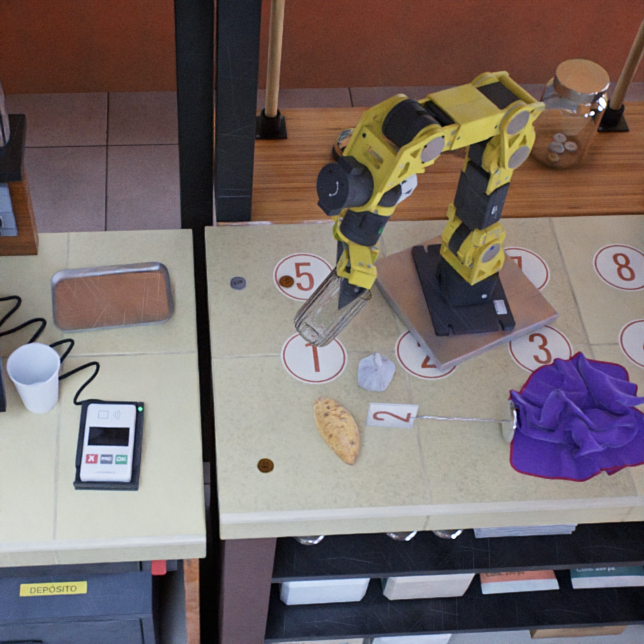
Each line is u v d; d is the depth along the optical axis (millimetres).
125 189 3170
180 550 1534
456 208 1528
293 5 3191
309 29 3267
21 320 1721
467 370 1613
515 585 2008
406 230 1778
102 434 1559
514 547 1772
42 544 1492
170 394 1645
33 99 3391
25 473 1557
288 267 1723
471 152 1403
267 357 1618
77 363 1675
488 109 1298
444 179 1850
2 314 1727
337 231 1360
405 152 1224
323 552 1758
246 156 1656
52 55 3288
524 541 1779
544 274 1729
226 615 1828
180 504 1535
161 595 2319
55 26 3201
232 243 1751
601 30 3338
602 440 1517
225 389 1581
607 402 1535
